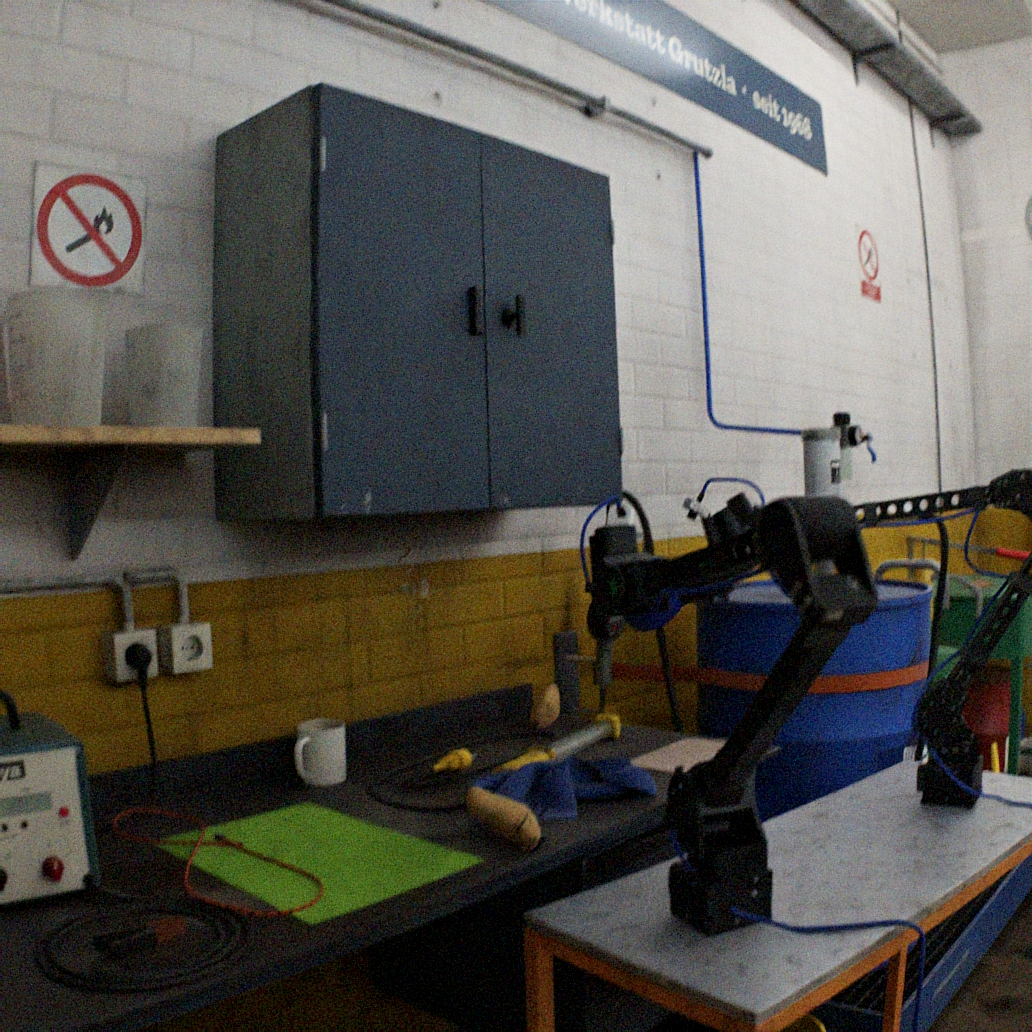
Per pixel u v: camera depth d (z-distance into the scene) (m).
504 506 1.692
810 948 1.052
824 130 3.459
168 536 1.544
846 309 3.511
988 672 3.708
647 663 2.516
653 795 1.477
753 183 3.011
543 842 1.298
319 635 1.765
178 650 1.503
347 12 1.816
